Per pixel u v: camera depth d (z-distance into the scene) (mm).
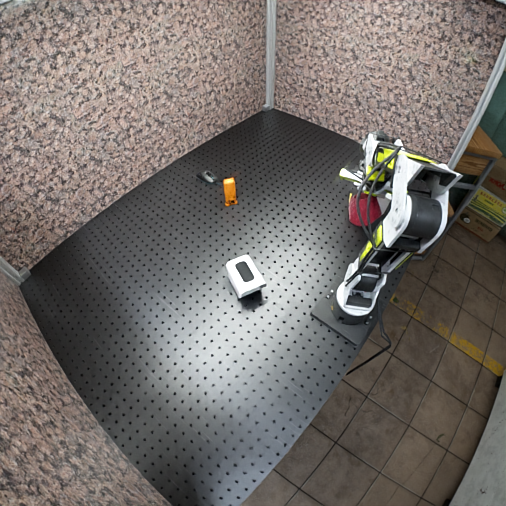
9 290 618
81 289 717
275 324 662
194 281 735
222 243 809
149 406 542
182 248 800
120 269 757
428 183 366
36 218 701
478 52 577
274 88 1222
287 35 976
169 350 623
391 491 996
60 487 234
